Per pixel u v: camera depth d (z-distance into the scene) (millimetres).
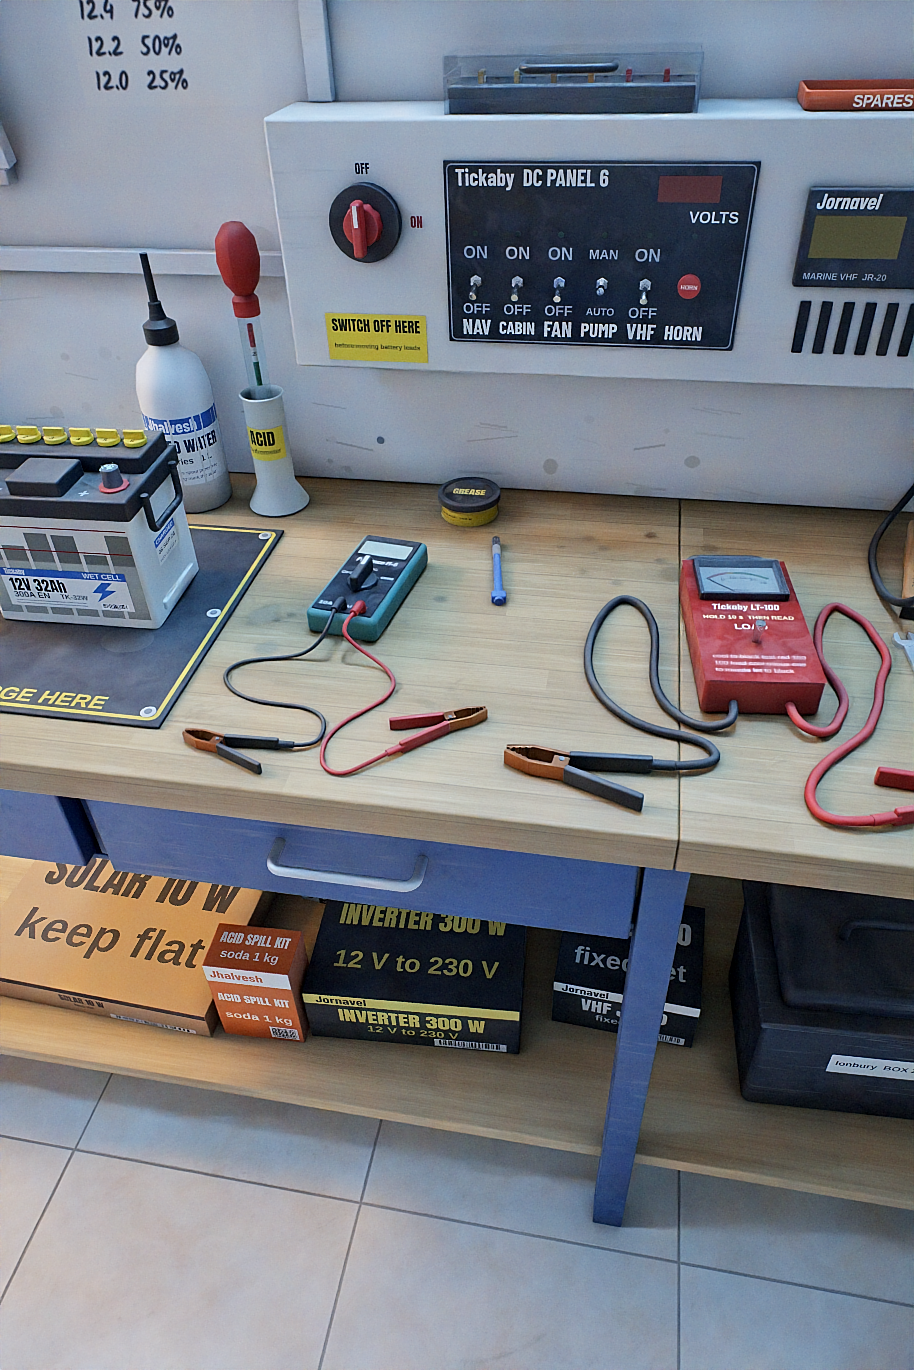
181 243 1077
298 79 951
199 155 1014
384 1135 1422
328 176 910
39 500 892
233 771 816
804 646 863
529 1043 1333
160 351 1072
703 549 1075
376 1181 1370
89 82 988
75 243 1100
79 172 1048
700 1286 1253
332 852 893
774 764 802
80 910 1470
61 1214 1349
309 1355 1207
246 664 934
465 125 861
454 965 1309
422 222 921
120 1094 1485
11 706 888
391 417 1166
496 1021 1272
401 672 916
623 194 869
